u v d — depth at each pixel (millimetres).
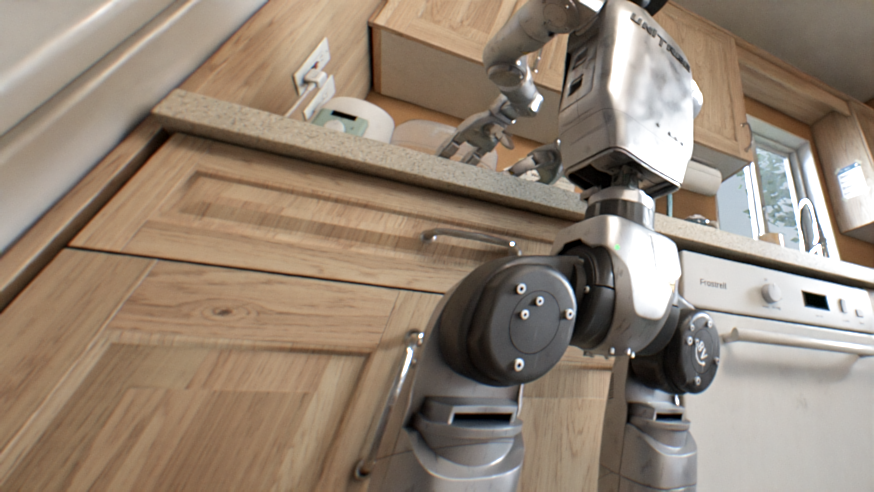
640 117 484
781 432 684
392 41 1038
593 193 475
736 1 2097
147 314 396
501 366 276
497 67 644
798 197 2345
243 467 380
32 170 373
